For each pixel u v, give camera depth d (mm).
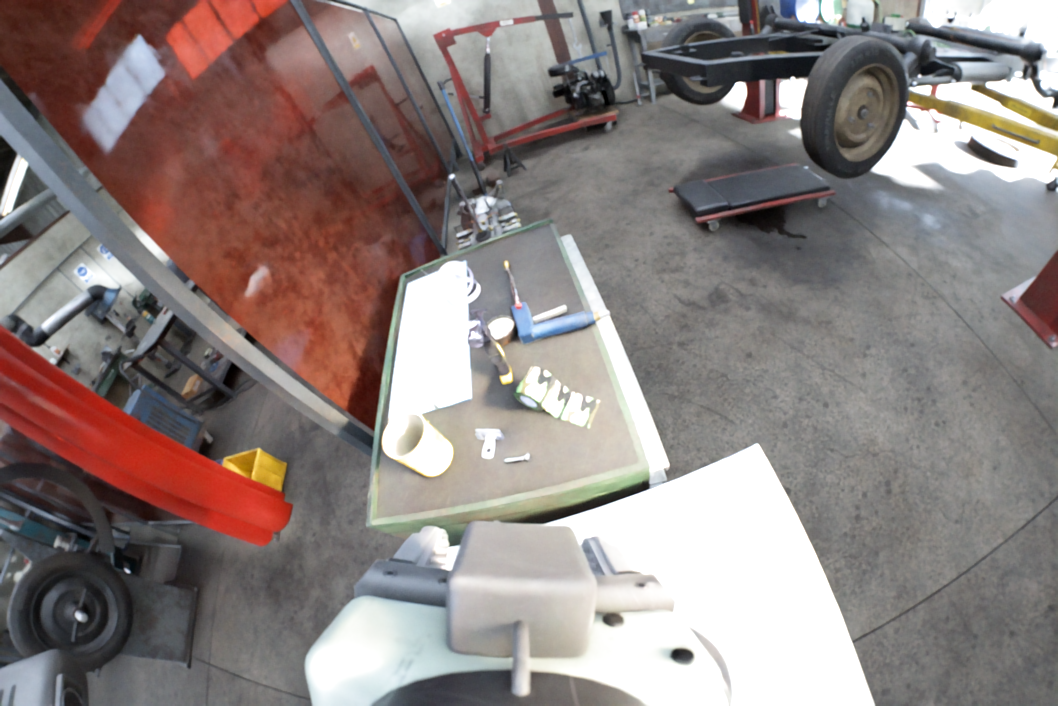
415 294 888
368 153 2126
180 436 1927
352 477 1565
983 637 327
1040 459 444
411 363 727
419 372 702
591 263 1913
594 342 602
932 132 1598
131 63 2014
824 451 926
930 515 621
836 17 2046
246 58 2572
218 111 2924
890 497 729
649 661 57
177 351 2025
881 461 806
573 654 59
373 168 3643
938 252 1078
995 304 792
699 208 1683
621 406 515
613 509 442
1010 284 776
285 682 973
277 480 1665
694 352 1358
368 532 1352
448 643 60
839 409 977
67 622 583
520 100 3615
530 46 3117
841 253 1343
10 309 1688
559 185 2639
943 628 416
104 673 1084
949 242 1068
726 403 1180
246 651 1097
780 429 1040
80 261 2656
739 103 2797
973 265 936
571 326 617
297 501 1583
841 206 1517
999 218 949
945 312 925
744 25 1884
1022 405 562
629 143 2785
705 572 350
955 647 364
